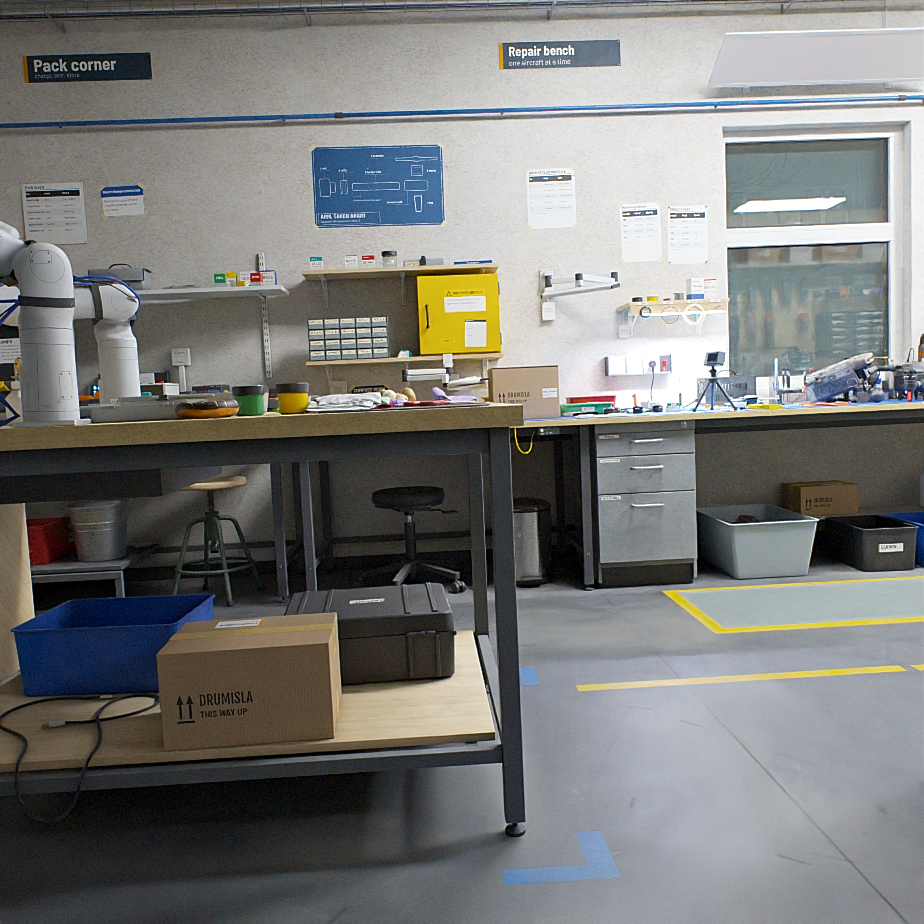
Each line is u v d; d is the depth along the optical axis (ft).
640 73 13.793
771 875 4.850
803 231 14.382
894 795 5.709
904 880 4.743
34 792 5.250
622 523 11.829
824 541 14.571
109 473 5.978
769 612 10.339
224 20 13.411
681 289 14.112
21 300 4.926
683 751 6.547
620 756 6.510
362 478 14.107
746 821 5.460
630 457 11.759
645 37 13.750
